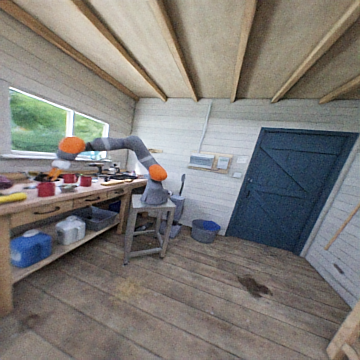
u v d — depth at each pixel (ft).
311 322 2.989
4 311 2.367
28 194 2.505
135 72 4.063
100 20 2.693
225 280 3.784
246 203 5.864
